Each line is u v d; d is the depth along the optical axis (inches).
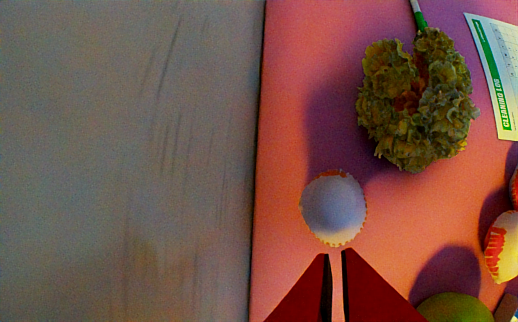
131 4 3.29
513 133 4.26
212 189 5.95
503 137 4.49
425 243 5.33
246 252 7.57
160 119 4.27
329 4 8.90
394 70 5.29
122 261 3.09
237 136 7.46
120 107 3.31
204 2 5.68
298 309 2.38
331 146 7.41
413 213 5.74
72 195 2.37
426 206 5.59
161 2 4.08
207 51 5.90
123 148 3.37
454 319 2.88
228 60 7.04
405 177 6.11
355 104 6.82
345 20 8.35
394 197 6.13
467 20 5.74
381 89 5.88
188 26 5.06
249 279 7.63
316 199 5.47
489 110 4.98
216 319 5.46
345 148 7.19
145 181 3.83
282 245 7.27
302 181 7.54
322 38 8.59
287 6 9.88
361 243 6.24
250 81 8.65
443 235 5.10
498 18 4.93
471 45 5.62
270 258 7.31
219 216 6.18
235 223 7.00
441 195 5.43
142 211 3.69
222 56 6.68
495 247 3.31
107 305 2.59
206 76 5.87
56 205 2.09
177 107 4.77
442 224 5.20
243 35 8.19
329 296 2.75
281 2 10.13
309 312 2.27
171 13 4.43
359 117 6.49
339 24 8.42
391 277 5.54
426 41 5.22
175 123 4.71
